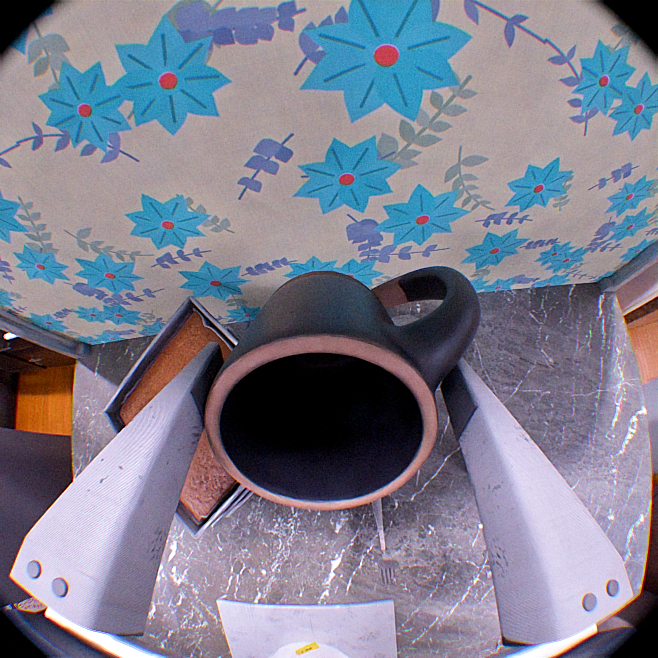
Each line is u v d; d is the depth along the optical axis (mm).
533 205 265
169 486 65
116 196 198
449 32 103
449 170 225
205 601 347
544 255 375
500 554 53
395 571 357
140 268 310
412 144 198
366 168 222
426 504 392
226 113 155
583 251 361
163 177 196
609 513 324
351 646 299
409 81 143
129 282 334
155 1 65
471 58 119
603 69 89
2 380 1107
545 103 140
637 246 332
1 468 452
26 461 574
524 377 441
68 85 89
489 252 366
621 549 284
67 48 65
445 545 364
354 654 292
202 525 281
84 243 240
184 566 372
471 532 366
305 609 334
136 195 205
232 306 452
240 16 91
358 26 105
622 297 901
